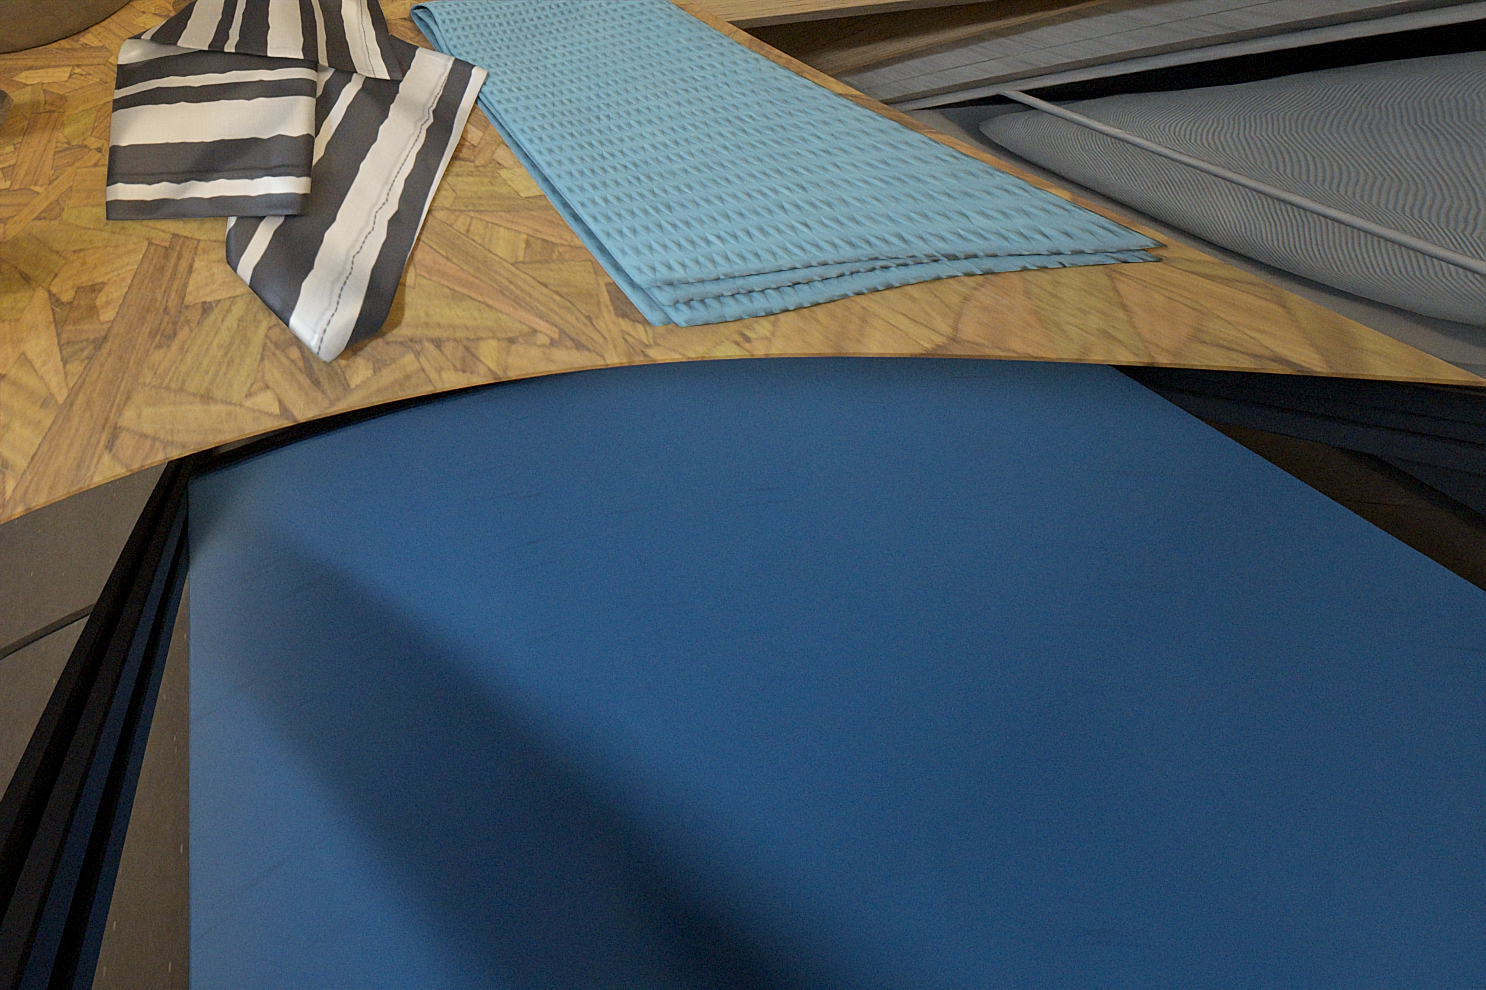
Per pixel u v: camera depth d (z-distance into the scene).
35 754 0.173
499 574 0.304
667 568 0.311
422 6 0.259
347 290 0.147
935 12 0.545
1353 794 0.304
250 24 0.230
